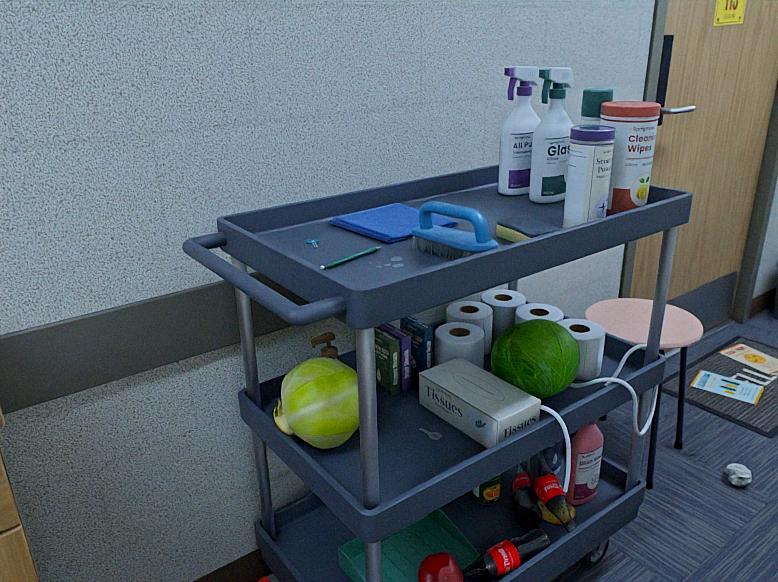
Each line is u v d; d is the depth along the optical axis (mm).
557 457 1582
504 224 1137
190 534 1395
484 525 1451
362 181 1396
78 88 1016
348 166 1364
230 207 1229
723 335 2726
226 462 1397
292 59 1217
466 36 1451
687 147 2222
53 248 1062
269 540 1361
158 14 1054
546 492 1431
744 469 1822
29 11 948
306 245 1139
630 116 1147
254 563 1525
